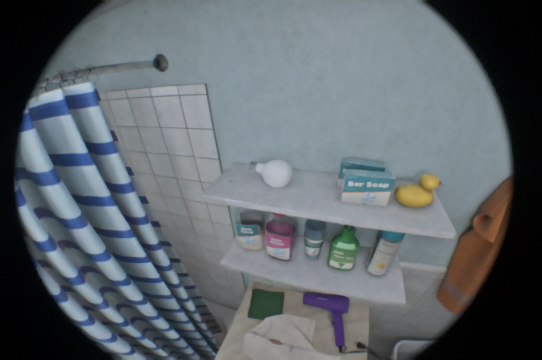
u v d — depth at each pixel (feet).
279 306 3.028
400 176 1.795
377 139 1.696
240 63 1.708
